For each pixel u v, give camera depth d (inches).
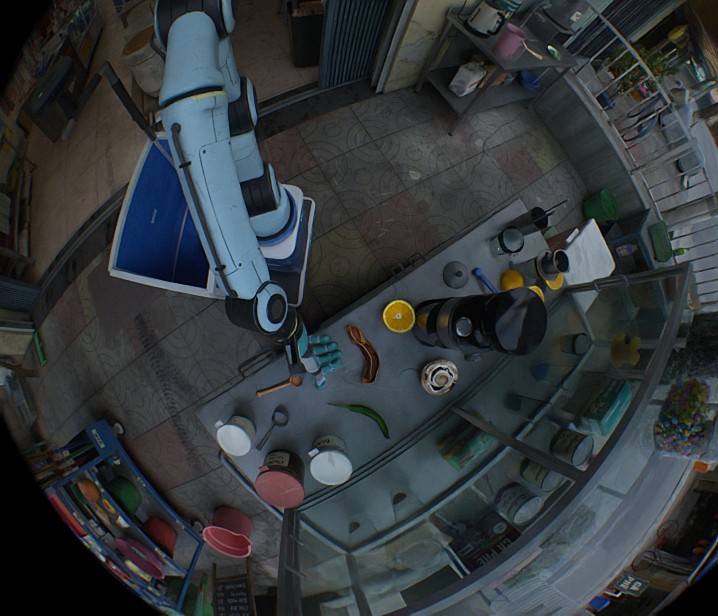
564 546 30.30
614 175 77.56
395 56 57.50
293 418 20.90
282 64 63.69
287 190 31.39
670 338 13.70
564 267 27.33
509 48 43.82
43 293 25.02
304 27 50.70
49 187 29.18
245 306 12.54
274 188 23.21
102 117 40.87
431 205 67.38
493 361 27.91
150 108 39.08
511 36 40.88
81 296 33.45
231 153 10.32
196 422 40.00
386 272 60.56
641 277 21.86
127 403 33.56
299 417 21.10
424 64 66.27
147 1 25.34
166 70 6.41
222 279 11.04
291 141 60.08
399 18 47.69
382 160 66.08
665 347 12.41
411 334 25.97
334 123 64.43
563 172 87.14
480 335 19.91
